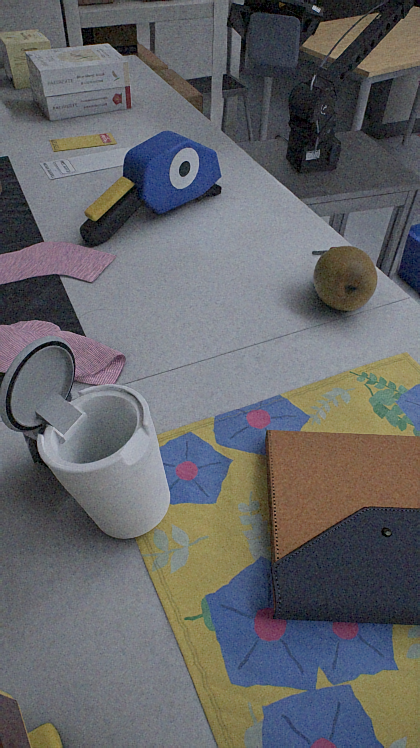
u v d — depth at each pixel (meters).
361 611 0.389
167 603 0.411
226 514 0.465
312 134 1.196
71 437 0.431
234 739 0.351
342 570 0.407
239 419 0.539
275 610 0.390
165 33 2.348
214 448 0.514
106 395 0.416
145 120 1.072
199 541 0.447
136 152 0.740
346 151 1.356
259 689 0.372
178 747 0.348
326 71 1.148
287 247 0.764
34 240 0.755
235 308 0.665
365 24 2.353
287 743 0.350
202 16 1.423
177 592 0.417
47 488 0.479
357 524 0.434
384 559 0.414
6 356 0.578
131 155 0.741
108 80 1.050
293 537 0.428
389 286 0.706
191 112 1.108
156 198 0.767
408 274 2.199
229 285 0.697
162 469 0.427
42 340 0.372
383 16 1.186
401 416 0.548
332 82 1.141
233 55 2.540
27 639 0.391
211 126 1.060
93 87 1.046
